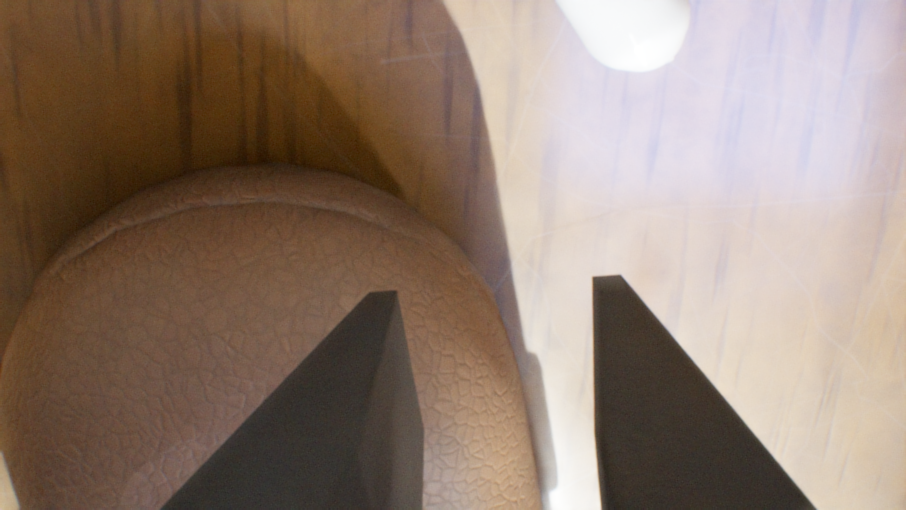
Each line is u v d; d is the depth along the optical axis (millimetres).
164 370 140
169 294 141
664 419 59
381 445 66
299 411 63
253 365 140
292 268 143
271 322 140
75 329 143
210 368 140
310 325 141
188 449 143
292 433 62
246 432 62
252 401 141
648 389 62
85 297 145
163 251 144
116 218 151
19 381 149
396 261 148
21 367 148
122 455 144
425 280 149
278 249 143
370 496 62
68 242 155
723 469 55
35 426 147
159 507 148
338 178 157
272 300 141
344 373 66
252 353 140
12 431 149
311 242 145
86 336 142
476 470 153
